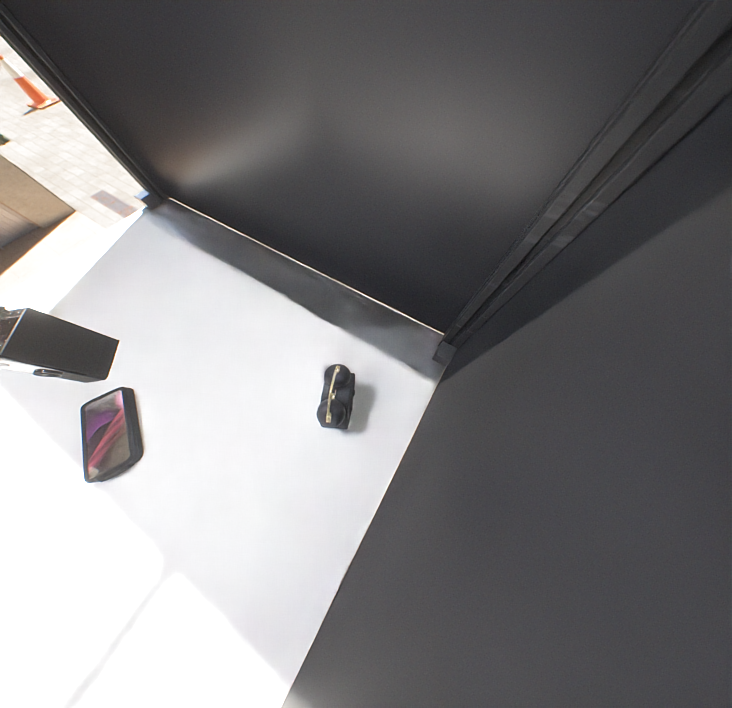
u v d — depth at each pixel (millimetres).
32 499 378
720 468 52
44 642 309
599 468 77
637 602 53
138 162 623
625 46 135
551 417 110
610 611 56
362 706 130
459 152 221
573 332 130
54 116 2552
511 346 204
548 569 75
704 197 95
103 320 527
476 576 102
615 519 65
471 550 114
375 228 360
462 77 180
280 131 308
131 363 482
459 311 417
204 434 422
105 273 588
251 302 549
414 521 201
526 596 77
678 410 65
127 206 1875
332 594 329
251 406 443
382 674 128
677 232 98
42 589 331
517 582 82
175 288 567
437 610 114
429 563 143
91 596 328
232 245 631
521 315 222
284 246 575
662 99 123
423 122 216
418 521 193
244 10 219
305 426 428
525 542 88
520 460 115
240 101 303
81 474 394
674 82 118
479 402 205
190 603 325
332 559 346
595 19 133
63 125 2463
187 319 528
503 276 266
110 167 2121
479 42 162
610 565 61
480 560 105
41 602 325
